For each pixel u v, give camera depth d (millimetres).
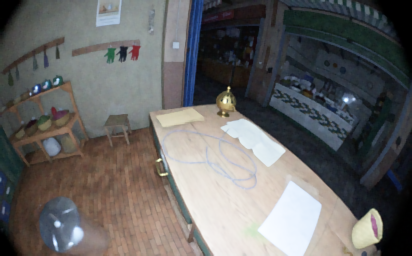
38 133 799
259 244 219
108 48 1084
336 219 218
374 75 1408
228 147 529
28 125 681
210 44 7559
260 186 375
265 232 244
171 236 823
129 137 1797
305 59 3396
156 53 1467
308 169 441
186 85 1812
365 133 1864
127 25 1073
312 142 2232
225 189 362
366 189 948
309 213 269
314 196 322
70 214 404
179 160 443
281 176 412
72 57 922
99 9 757
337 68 3008
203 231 253
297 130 2606
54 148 1091
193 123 658
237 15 3206
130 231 783
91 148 1472
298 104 2647
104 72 1272
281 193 349
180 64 1573
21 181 523
